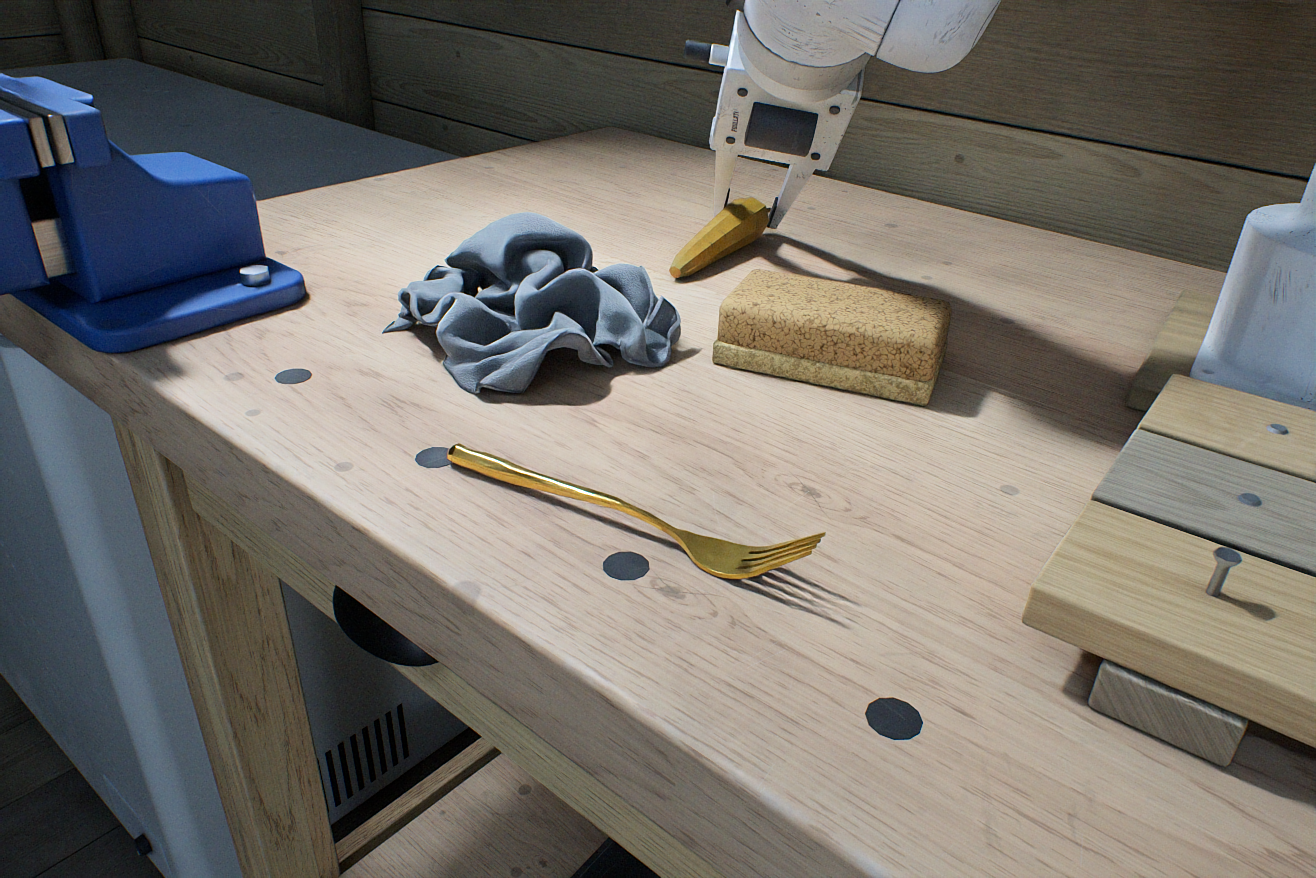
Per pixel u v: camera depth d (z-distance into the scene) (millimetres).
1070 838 284
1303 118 698
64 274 552
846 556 398
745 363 542
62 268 550
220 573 757
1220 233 760
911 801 293
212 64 1669
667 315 558
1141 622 310
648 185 861
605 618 360
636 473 447
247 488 471
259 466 452
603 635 352
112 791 1210
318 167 1055
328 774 1240
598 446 467
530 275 560
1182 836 286
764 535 409
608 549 396
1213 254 768
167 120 1214
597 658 341
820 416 502
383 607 420
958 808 291
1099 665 348
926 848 279
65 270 551
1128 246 808
